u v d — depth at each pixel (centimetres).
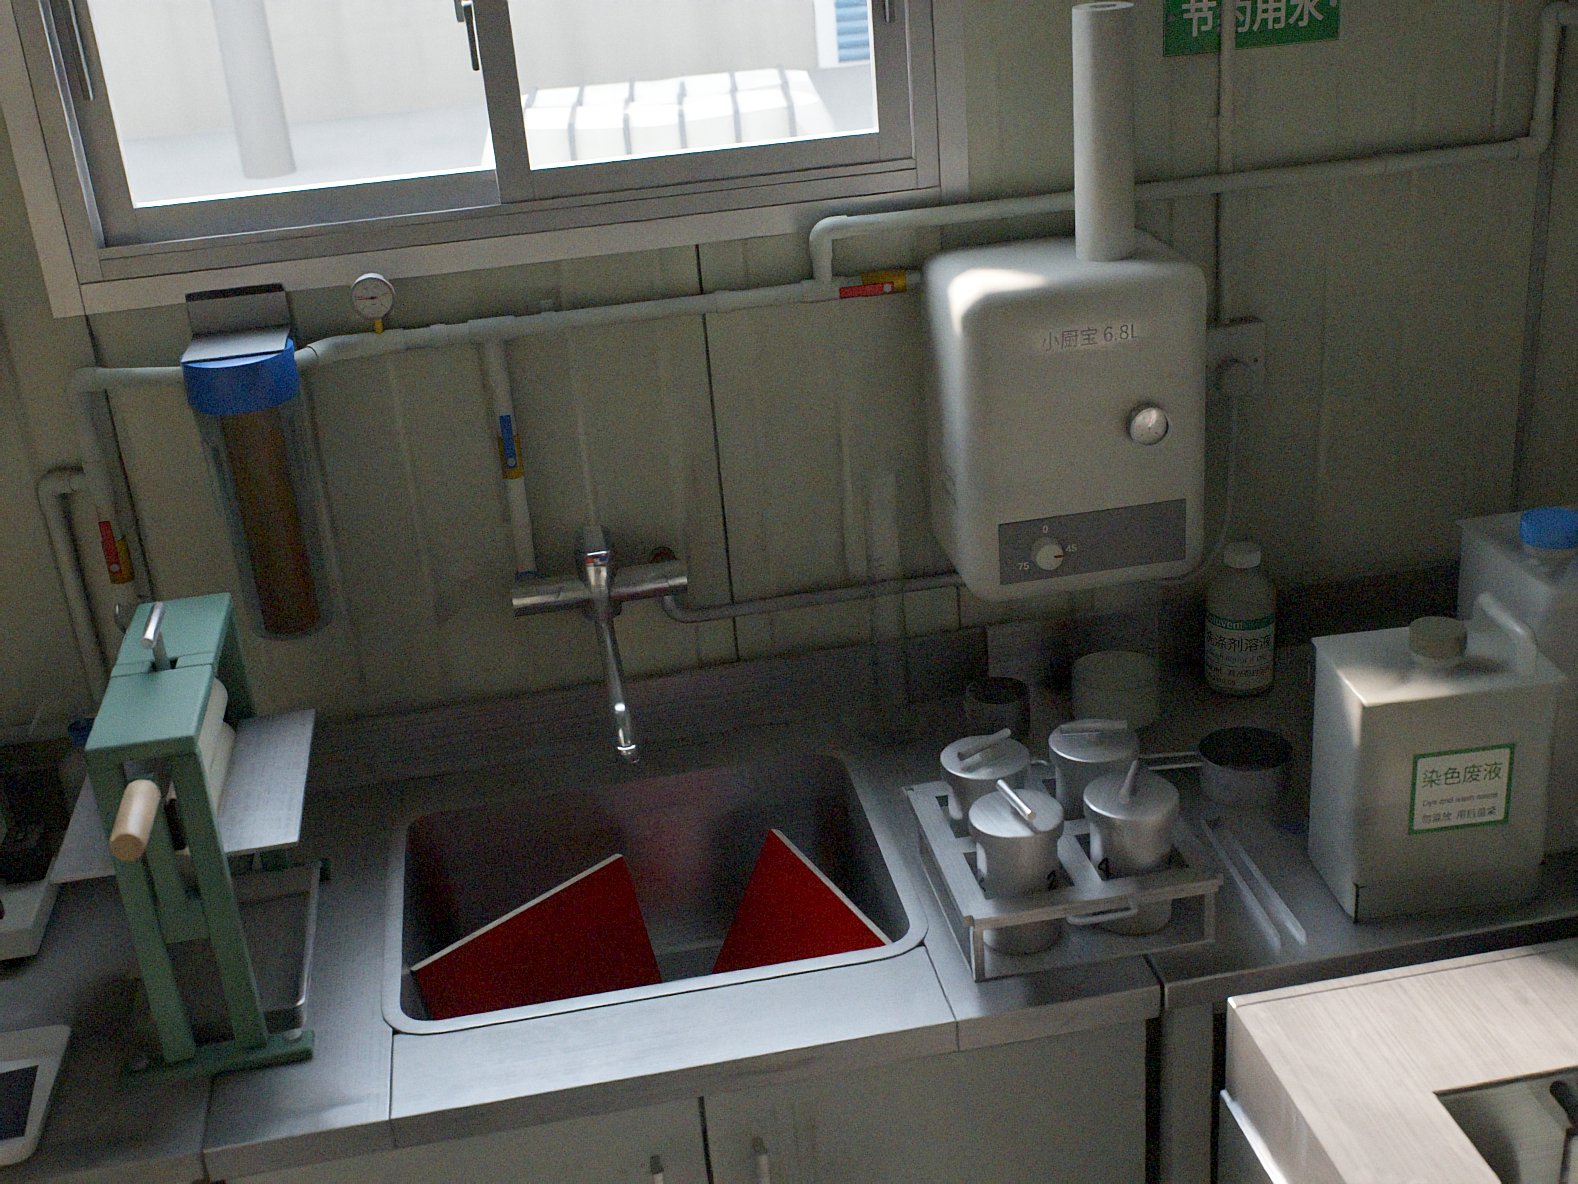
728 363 206.0
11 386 193.6
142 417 197.1
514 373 202.3
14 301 190.3
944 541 208.8
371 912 190.2
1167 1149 183.4
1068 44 198.7
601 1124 167.2
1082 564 199.0
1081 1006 168.8
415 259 195.3
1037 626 221.7
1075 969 172.6
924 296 201.3
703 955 217.0
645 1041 167.7
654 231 198.5
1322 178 205.6
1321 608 227.6
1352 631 229.6
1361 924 175.7
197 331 194.3
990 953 175.2
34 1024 177.0
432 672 214.4
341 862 199.5
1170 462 196.3
